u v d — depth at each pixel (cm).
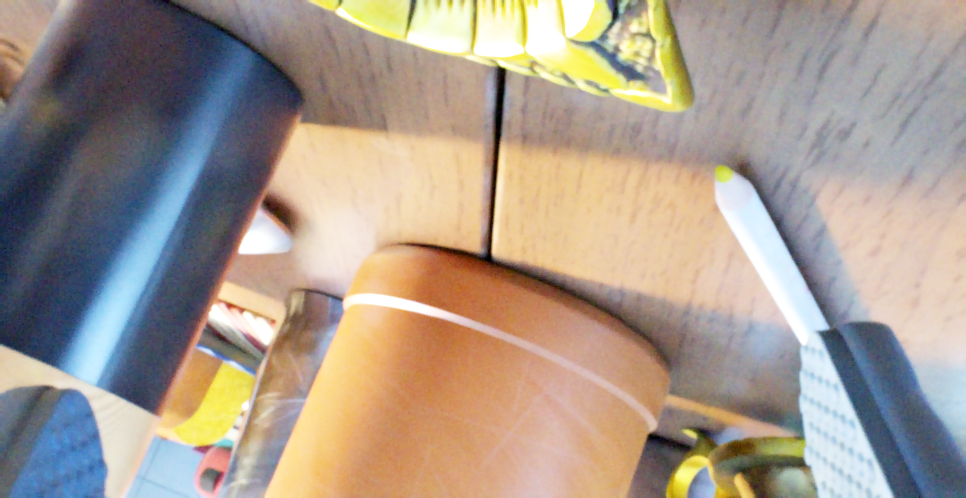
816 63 22.5
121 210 30.5
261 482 57.0
